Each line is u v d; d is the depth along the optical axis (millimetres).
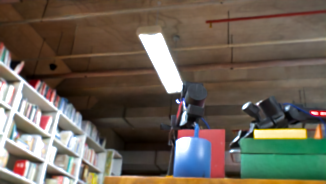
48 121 4430
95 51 5052
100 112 5699
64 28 4632
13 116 3911
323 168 691
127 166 7741
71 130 5171
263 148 737
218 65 4252
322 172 688
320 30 4235
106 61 5265
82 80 5496
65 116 4750
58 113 4585
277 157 722
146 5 4105
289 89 5537
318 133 3411
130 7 4159
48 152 4337
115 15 4311
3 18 4325
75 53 5143
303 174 694
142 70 4491
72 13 4347
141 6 4127
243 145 750
